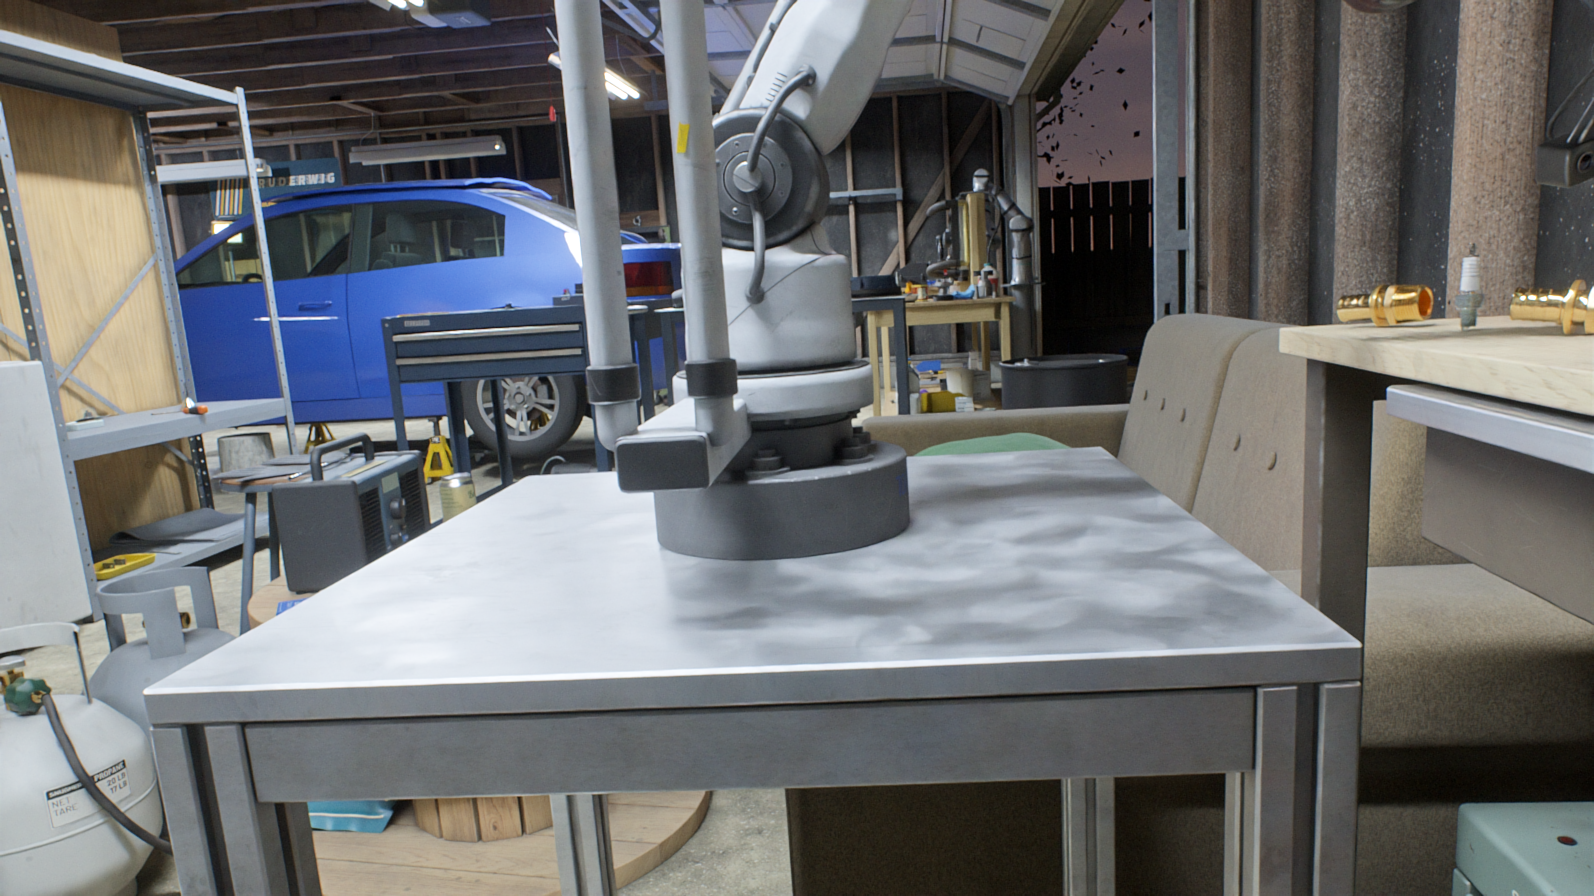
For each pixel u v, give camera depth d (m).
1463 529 0.582
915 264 7.046
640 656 0.444
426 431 8.085
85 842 1.571
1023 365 2.953
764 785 0.434
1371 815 1.040
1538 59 1.308
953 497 0.726
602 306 0.455
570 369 3.371
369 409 5.541
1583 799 1.018
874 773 0.430
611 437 0.466
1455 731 0.986
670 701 0.427
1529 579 0.519
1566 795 1.019
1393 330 0.732
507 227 5.400
